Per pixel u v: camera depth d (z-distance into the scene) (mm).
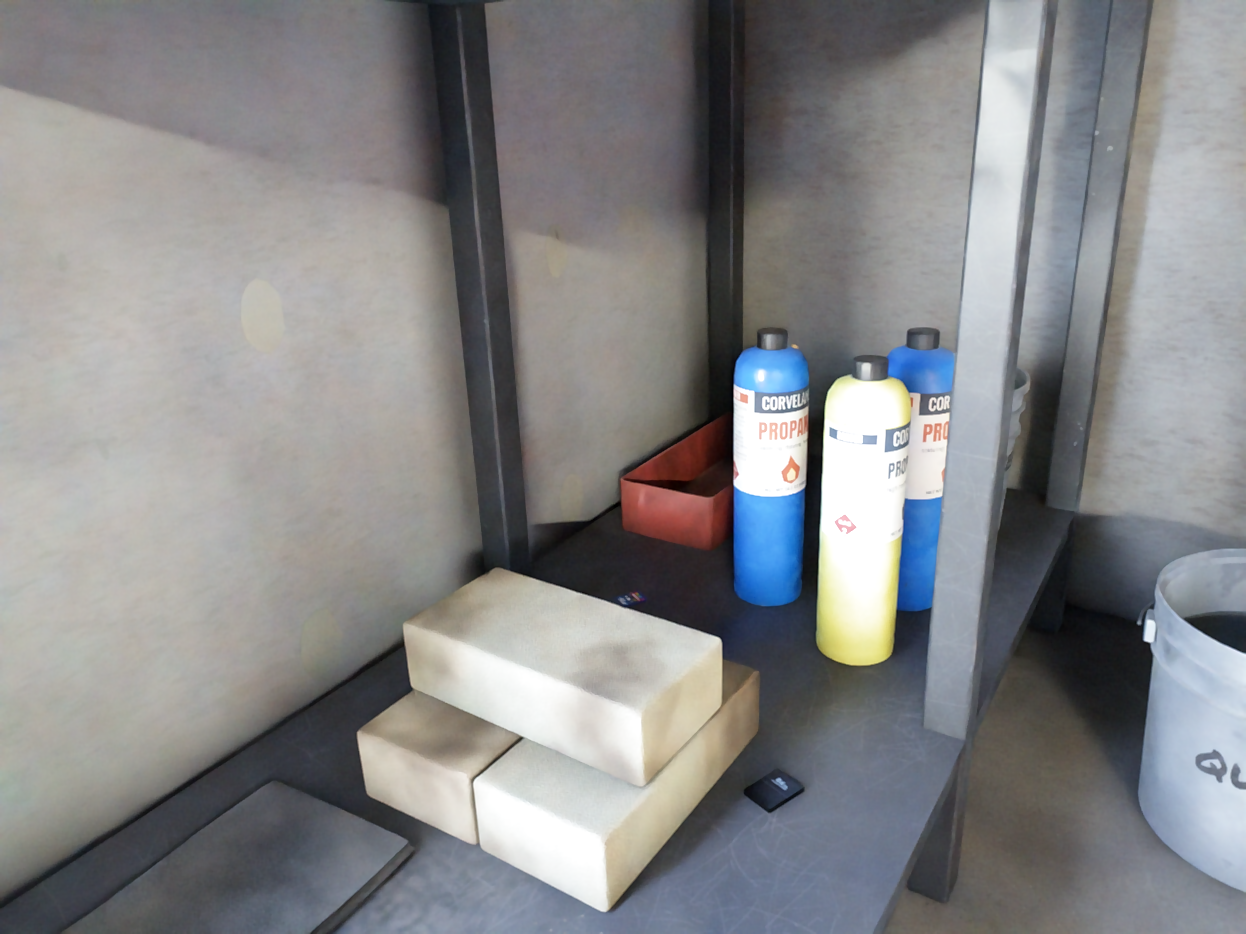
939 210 1250
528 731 700
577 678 667
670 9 1223
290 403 826
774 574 984
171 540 752
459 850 691
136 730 753
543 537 1181
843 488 834
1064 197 1165
